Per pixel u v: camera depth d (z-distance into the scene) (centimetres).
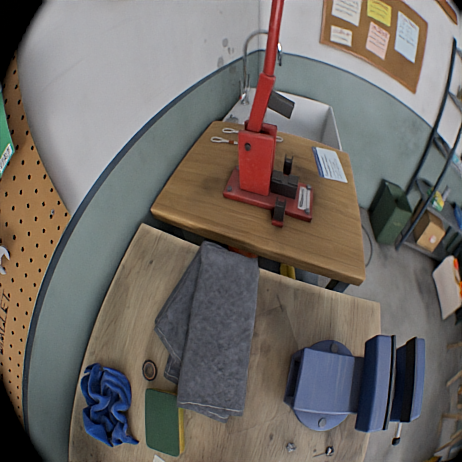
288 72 115.8
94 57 15.8
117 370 22.4
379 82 88.7
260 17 90.7
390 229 131.5
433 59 42.7
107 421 15.9
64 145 16.4
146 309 31.1
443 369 64.8
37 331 11.0
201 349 25.4
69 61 10.6
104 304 30.4
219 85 69.9
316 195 47.4
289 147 59.5
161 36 30.2
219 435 20.5
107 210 31.1
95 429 12.4
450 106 52.7
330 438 18.9
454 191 91.4
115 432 14.9
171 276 35.2
